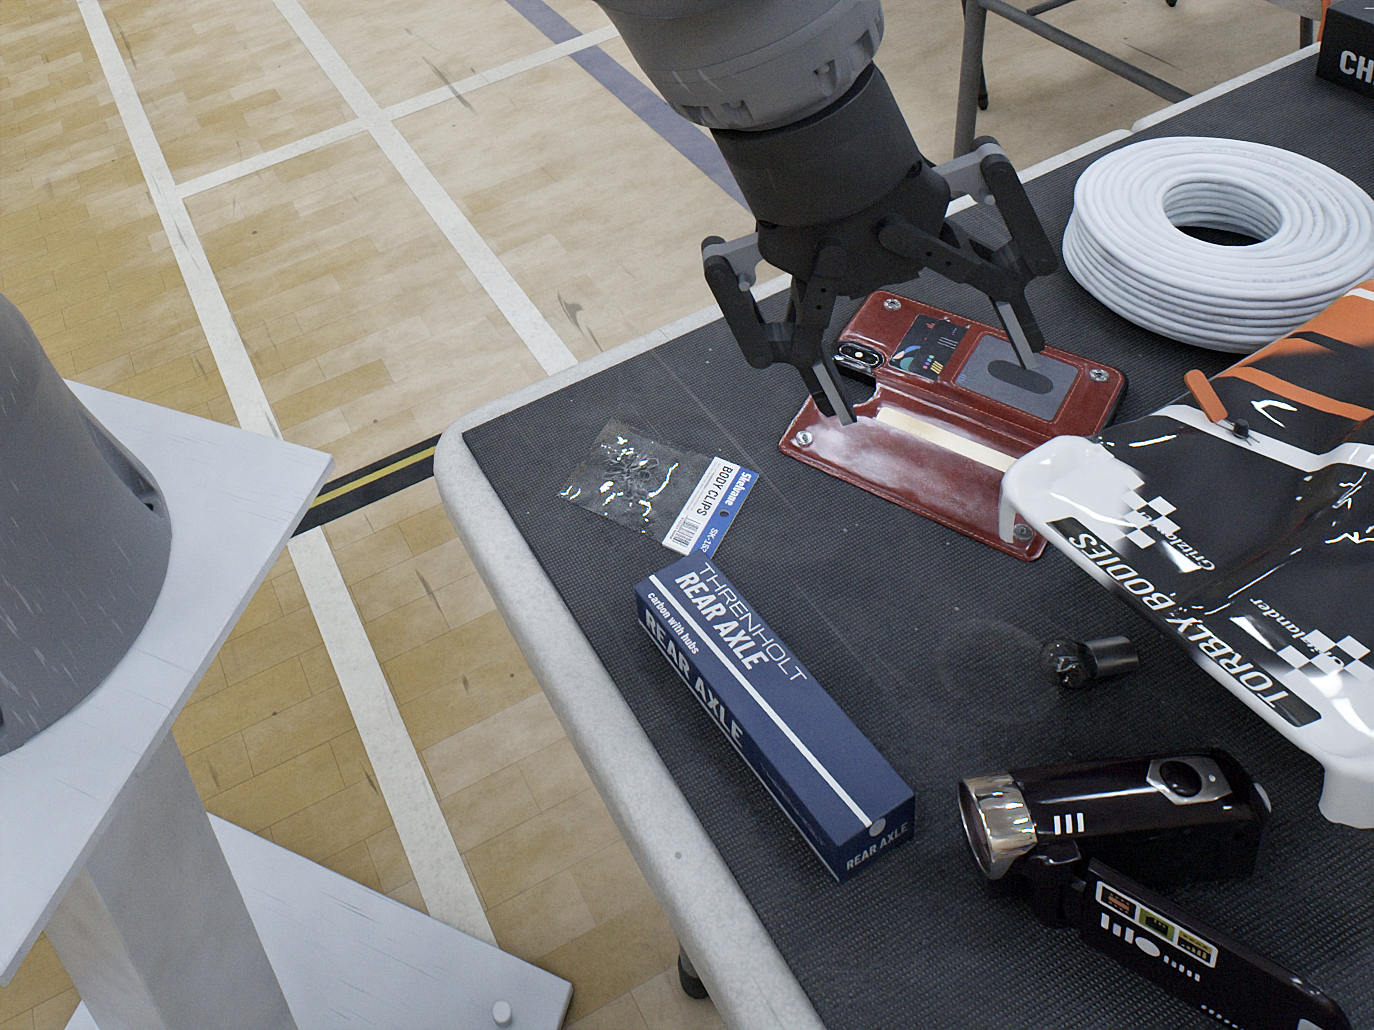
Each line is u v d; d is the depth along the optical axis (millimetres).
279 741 1478
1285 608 541
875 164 525
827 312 569
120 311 2219
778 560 724
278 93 2763
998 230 919
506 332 1990
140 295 2247
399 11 2984
